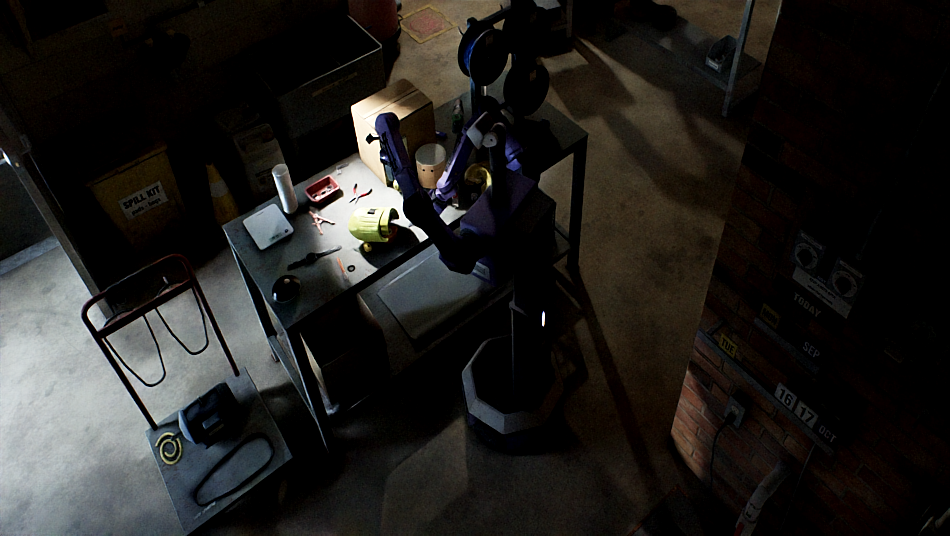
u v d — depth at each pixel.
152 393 3.554
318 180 3.233
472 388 3.204
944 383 1.860
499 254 2.534
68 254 3.504
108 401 3.533
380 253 2.912
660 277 3.929
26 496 3.213
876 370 2.052
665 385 3.468
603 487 3.133
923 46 1.564
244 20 4.355
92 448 3.362
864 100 1.734
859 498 2.335
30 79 3.731
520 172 2.737
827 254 1.967
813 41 1.784
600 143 4.729
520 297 2.680
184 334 3.795
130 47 3.987
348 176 3.243
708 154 4.610
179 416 3.112
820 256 1.970
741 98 4.929
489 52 3.009
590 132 4.811
